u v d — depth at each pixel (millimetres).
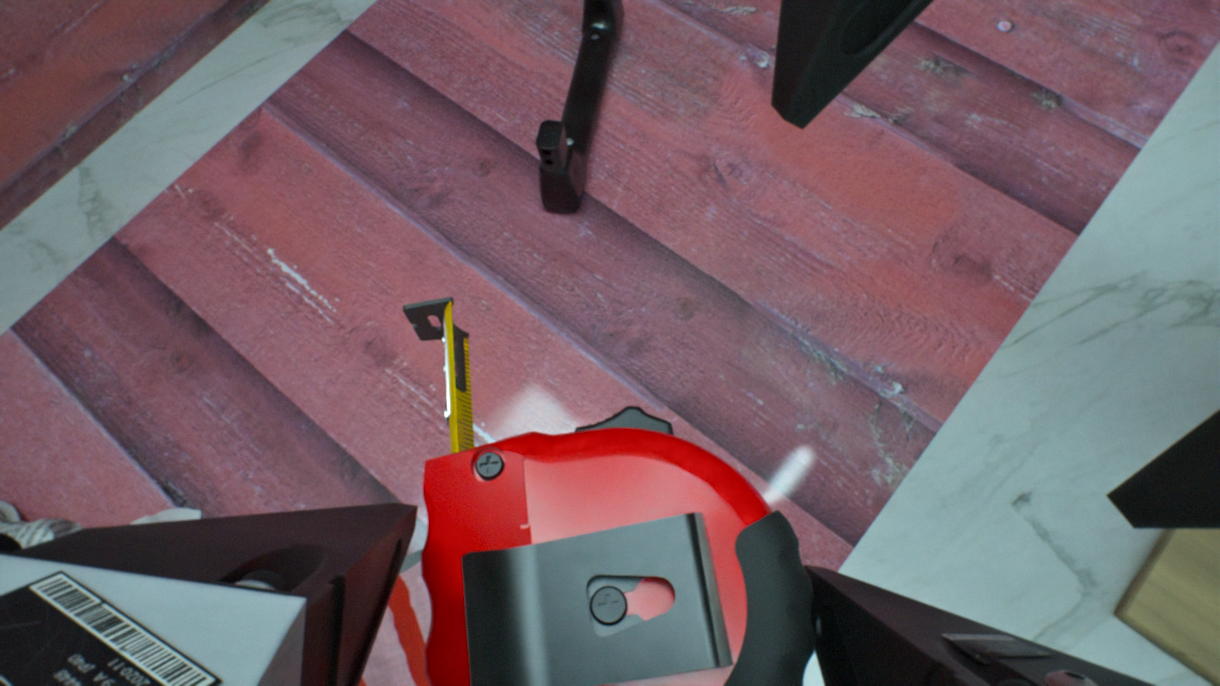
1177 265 446
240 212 515
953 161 481
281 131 537
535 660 122
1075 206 463
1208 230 452
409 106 535
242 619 73
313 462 447
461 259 487
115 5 503
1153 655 375
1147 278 444
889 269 458
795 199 481
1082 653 378
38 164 524
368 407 456
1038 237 457
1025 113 489
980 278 451
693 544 124
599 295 469
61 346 490
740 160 495
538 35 548
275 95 549
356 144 527
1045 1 519
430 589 132
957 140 486
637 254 477
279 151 531
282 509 438
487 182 506
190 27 550
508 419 446
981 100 495
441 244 492
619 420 146
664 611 126
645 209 488
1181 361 425
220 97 556
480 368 459
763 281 463
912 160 484
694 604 121
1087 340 434
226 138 539
